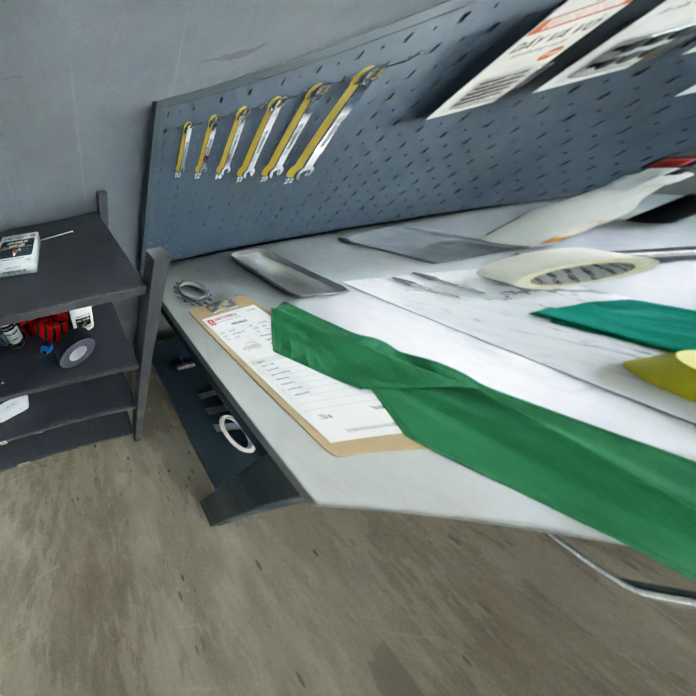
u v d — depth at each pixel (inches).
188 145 24.08
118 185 28.86
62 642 32.54
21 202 28.29
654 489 17.34
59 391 35.56
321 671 30.92
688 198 31.65
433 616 33.13
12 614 34.21
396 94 25.45
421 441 18.33
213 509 32.91
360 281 28.87
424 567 34.92
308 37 23.17
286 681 30.59
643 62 27.88
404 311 25.68
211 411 39.19
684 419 20.10
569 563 36.34
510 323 24.50
